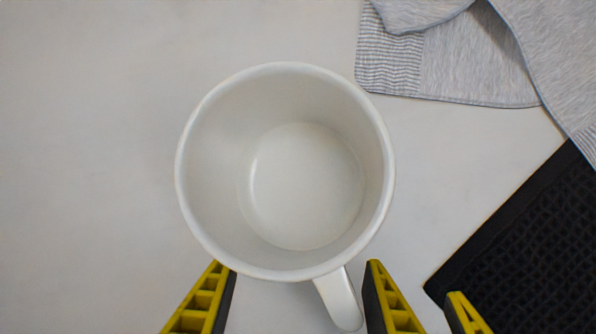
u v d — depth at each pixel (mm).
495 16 254
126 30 277
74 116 273
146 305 254
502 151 246
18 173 272
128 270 257
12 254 265
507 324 231
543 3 243
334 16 266
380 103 256
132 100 271
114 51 276
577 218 235
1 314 261
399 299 168
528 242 236
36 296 260
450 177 247
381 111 256
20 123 276
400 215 247
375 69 256
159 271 255
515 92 246
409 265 243
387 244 245
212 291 161
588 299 229
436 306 239
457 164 248
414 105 254
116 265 258
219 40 271
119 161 266
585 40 245
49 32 282
